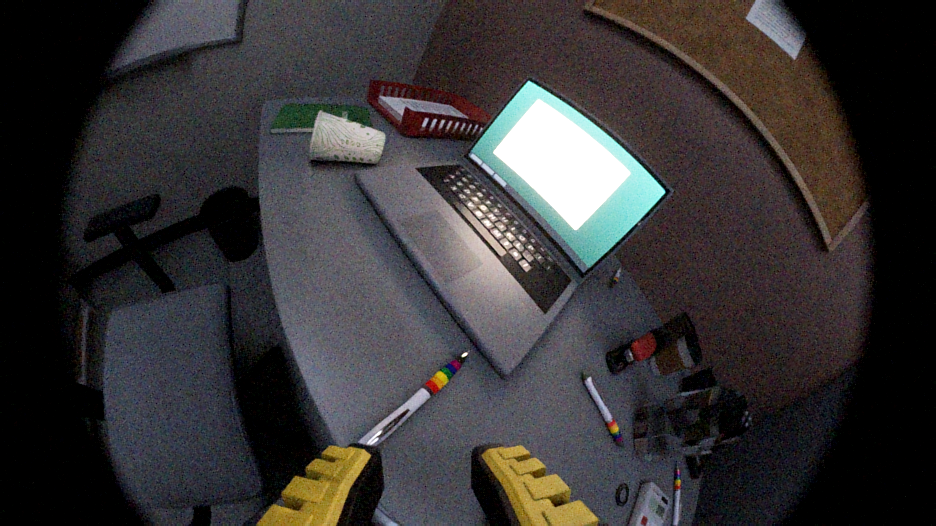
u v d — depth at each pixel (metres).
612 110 0.428
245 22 0.241
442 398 0.182
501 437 0.178
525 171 0.363
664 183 0.247
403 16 0.582
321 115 0.233
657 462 0.209
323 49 0.533
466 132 0.556
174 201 0.459
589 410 0.231
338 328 0.178
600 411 0.232
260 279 0.744
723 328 0.343
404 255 0.257
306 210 0.230
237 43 0.281
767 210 0.206
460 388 0.194
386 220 0.259
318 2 0.353
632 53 0.316
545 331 0.259
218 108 0.405
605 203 0.304
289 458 0.450
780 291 0.200
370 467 0.052
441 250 0.263
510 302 0.261
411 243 0.250
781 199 0.168
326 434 0.566
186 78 0.216
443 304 0.241
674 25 0.192
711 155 0.286
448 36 0.669
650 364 0.342
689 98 0.271
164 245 0.497
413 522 0.104
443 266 0.250
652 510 0.135
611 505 0.151
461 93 0.748
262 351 0.609
